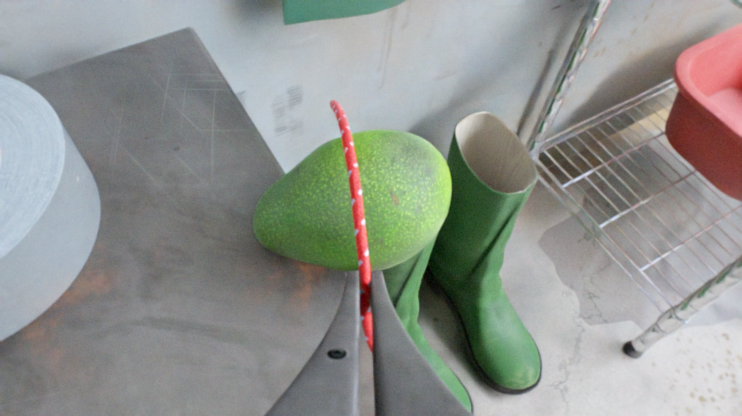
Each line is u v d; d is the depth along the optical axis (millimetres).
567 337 970
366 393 250
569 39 814
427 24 621
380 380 127
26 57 410
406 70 664
